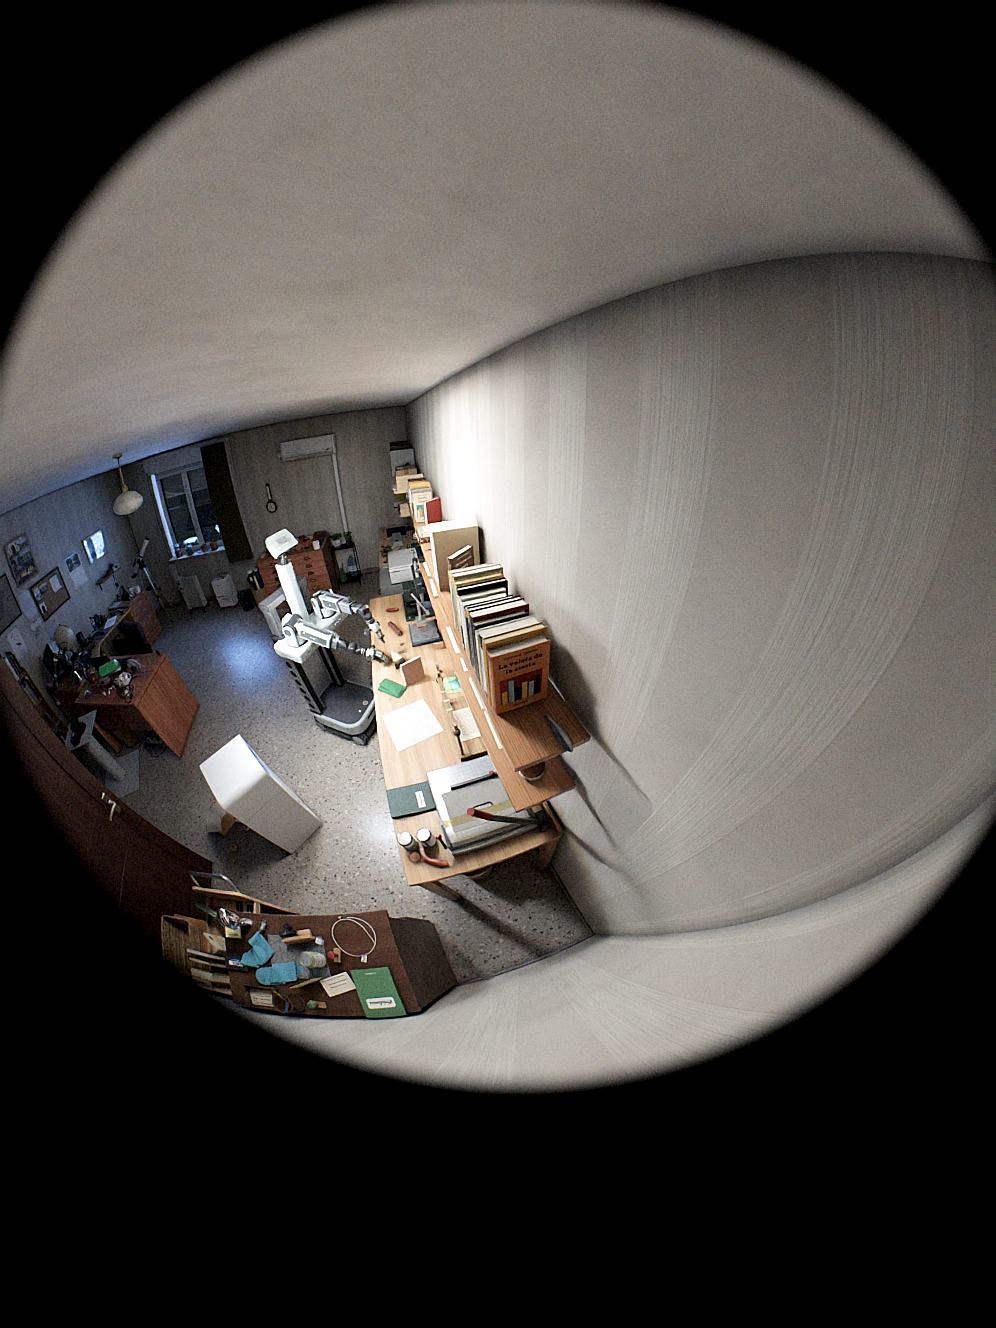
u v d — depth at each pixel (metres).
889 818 0.087
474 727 1.476
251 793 0.957
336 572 4.493
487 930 0.887
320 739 2.053
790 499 0.237
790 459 0.229
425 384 1.656
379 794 1.707
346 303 0.343
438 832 0.952
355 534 4.573
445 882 1.168
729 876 0.262
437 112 0.064
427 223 0.187
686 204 0.137
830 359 0.163
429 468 2.490
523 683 0.713
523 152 0.105
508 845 0.917
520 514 0.875
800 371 0.195
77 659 1.019
